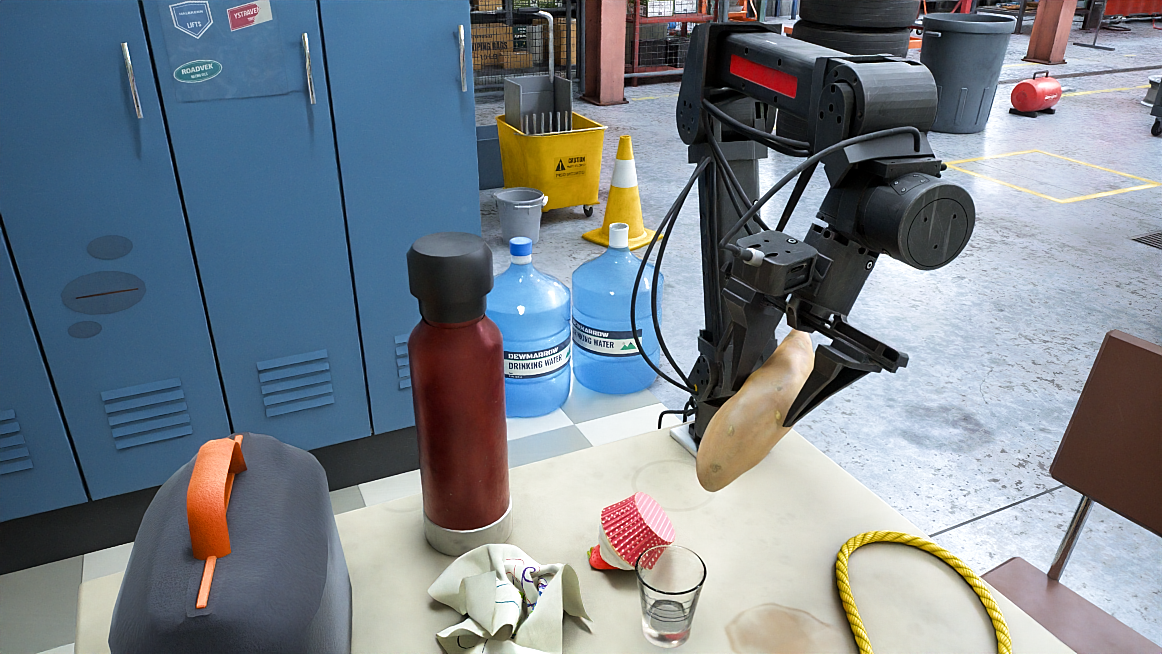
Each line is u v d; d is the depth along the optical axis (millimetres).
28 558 1827
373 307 1903
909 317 3013
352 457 2074
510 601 682
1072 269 3430
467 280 686
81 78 1483
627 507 764
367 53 1674
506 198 3680
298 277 1800
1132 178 4632
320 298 1840
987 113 5548
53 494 1763
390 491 2090
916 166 589
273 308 1804
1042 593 1143
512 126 3939
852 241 630
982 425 2378
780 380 690
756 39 744
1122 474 1060
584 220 3940
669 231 823
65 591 1774
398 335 1958
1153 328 2943
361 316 1899
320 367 1903
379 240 1844
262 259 1751
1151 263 3496
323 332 1876
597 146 3764
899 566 792
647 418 2399
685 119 850
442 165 1836
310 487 675
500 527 807
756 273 595
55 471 1746
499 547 738
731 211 850
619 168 3548
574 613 734
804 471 927
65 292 1613
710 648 703
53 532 1827
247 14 1553
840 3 4683
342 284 1849
